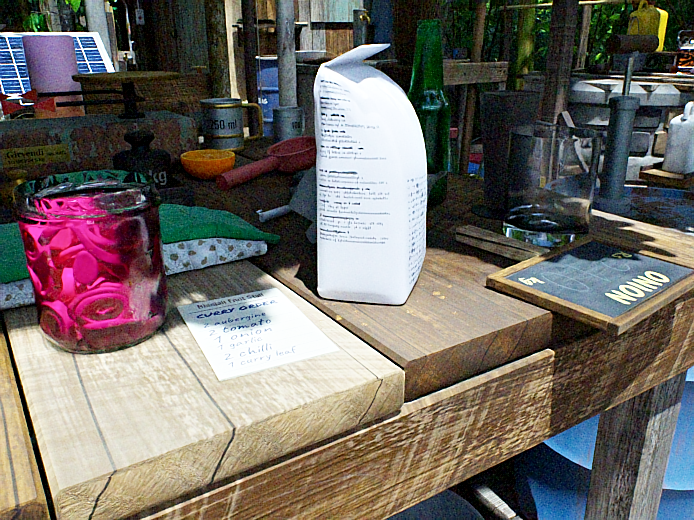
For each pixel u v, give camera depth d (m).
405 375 0.365
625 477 0.629
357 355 0.370
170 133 0.830
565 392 0.458
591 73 3.435
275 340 0.385
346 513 0.364
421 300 0.446
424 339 0.389
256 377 0.347
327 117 0.398
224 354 0.369
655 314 0.498
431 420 0.382
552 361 0.437
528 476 0.979
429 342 0.385
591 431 0.849
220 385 0.339
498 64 1.359
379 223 0.412
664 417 0.605
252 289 0.468
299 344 0.380
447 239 0.578
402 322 0.412
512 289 0.448
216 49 2.559
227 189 0.761
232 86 6.015
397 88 0.463
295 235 0.592
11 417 0.311
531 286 0.450
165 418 0.310
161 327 0.407
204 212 0.605
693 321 0.539
